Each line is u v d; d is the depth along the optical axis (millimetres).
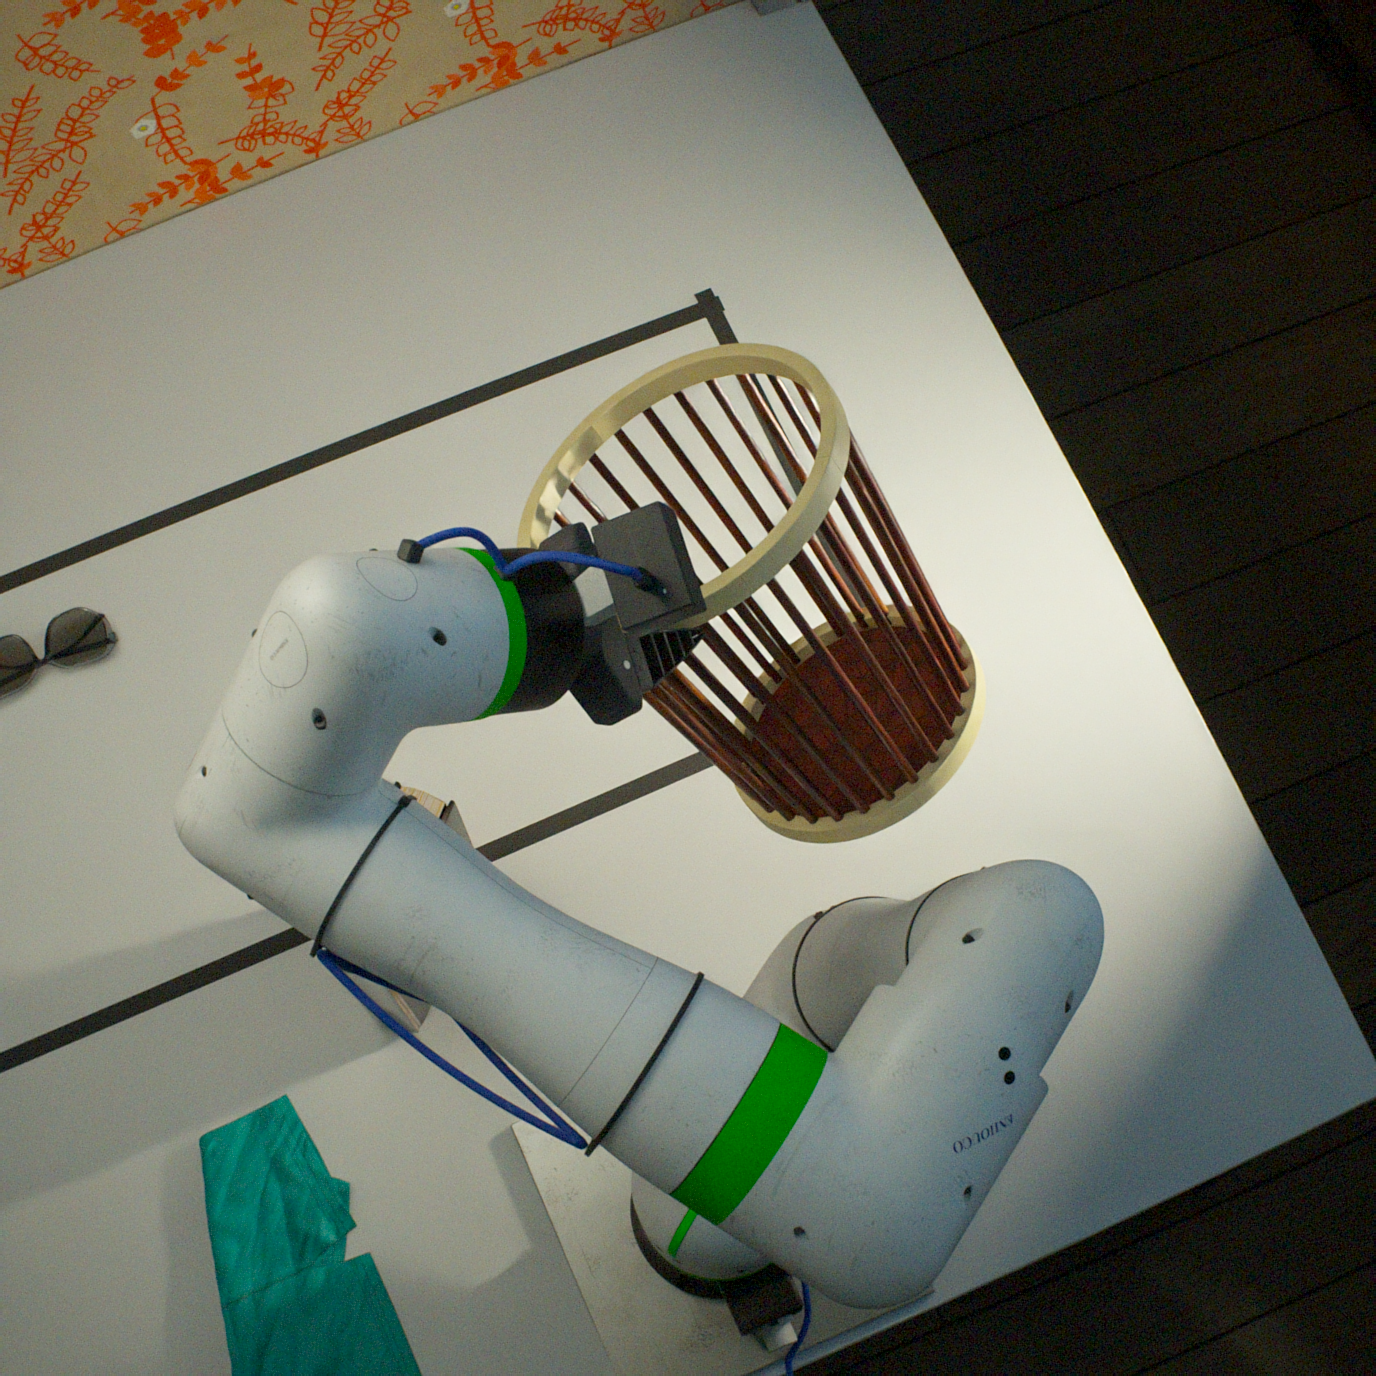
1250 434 2967
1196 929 1981
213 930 2003
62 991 1986
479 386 2175
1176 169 3106
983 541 2109
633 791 2036
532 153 2262
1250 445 2962
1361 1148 2650
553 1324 1881
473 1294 1891
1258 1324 2585
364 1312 1885
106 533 2134
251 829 1287
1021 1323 2595
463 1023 1321
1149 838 2010
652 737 2053
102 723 2070
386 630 1229
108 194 2167
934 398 2159
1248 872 1997
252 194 2255
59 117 2027
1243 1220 2627
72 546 2131
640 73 2291
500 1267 1898
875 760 1707
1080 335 3021
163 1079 1958
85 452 2164
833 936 1628
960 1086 1295
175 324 2208
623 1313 1875
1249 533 2920
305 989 1983
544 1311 1885
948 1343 2590
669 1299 1878
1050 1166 1915
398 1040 1966
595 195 2243
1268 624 2877
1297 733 2828
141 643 2096
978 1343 2589
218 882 2017
